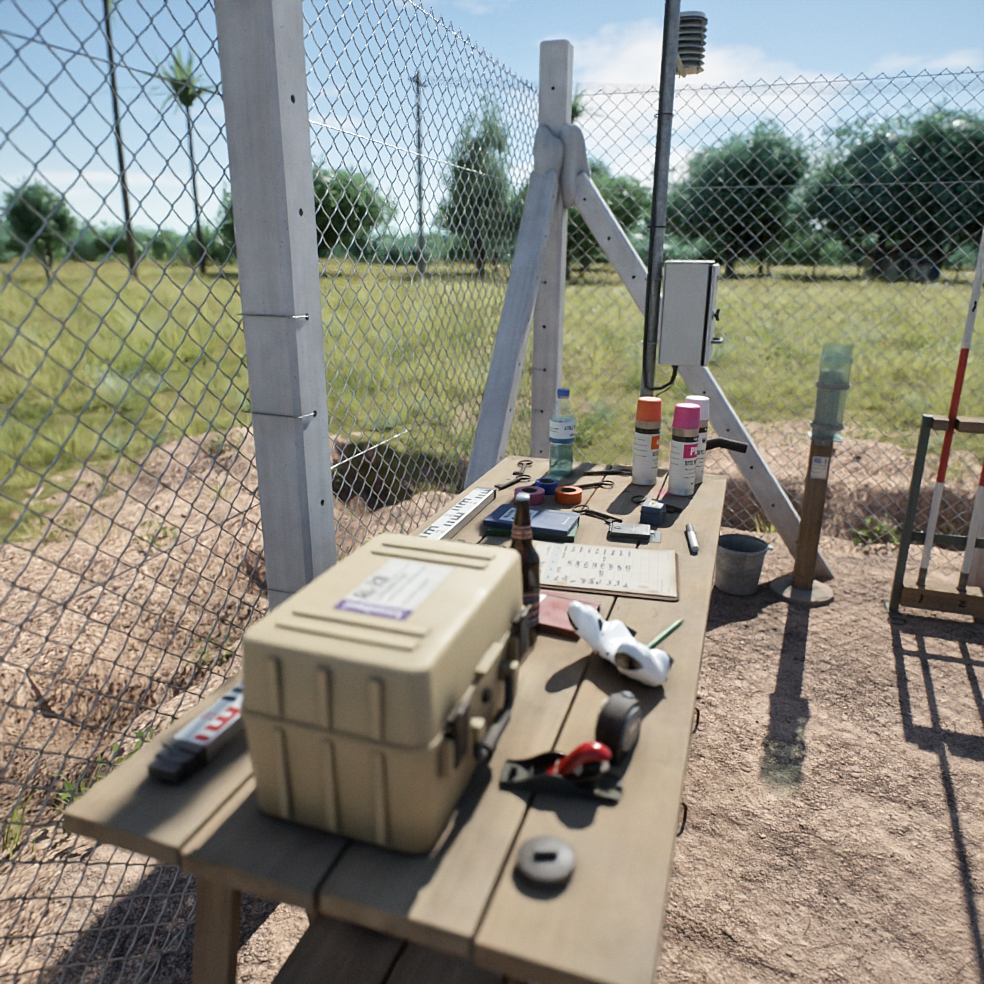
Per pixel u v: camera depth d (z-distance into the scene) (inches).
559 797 33.05
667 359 100.96
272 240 55.01
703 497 74.04
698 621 49.00
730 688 96.90
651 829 31.25
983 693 96.17
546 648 45.51
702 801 76.84
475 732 31.21
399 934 27.35
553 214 127.88
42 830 68.53
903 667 102.12
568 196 126.22
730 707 92.83
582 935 26.37
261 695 29.60
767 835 72.39
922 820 74.45
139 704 51.93
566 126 123.32
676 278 97.77
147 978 57.75
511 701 36.03
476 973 45.19
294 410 58.54
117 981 52.65
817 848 70.85
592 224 126.57
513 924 26.78
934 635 110.77
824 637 109.97
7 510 162.00
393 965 46.12
